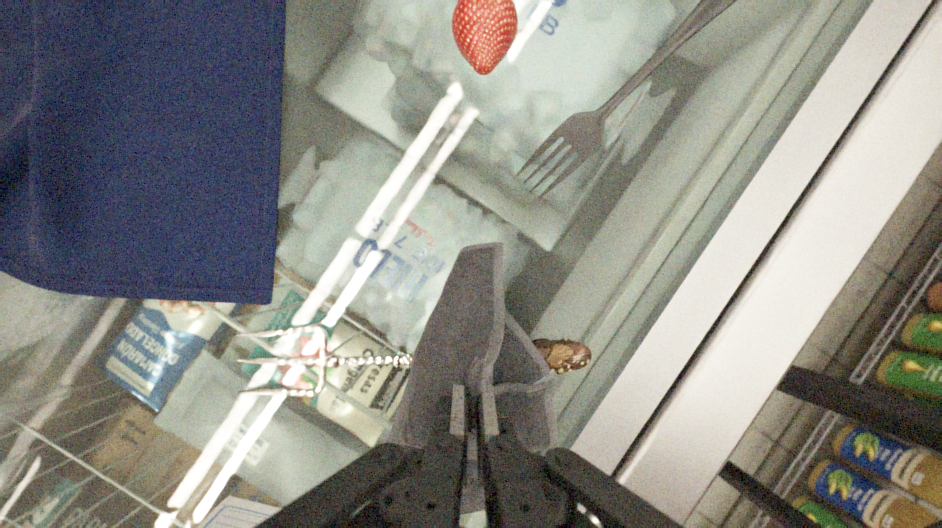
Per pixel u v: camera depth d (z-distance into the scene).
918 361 0.863
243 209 0.219
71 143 0.208
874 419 0.380
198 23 0.216
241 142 0.218
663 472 0.221
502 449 0.120
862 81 0.227
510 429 0.139
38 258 0.213
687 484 0.222
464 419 0.138
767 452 1.102
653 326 0.225
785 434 1.103
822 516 0.859
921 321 0.902
